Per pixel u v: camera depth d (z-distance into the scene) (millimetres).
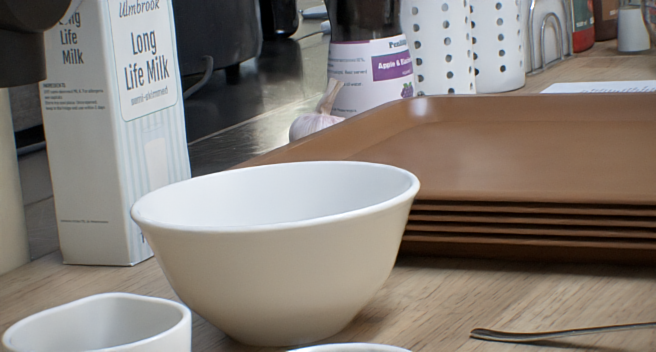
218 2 1919
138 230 1068
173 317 589
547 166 1107
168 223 905
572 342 819
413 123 1319
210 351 863
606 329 798
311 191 944
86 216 1068
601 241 926
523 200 943
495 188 1054
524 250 969
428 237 979
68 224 1076
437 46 1496
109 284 1023
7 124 1089
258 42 2010
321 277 819
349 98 1417
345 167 937
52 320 596
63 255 1085
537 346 818
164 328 594
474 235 969
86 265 1079
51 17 929
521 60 1644
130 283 1021
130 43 1056
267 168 949
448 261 1000
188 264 827
